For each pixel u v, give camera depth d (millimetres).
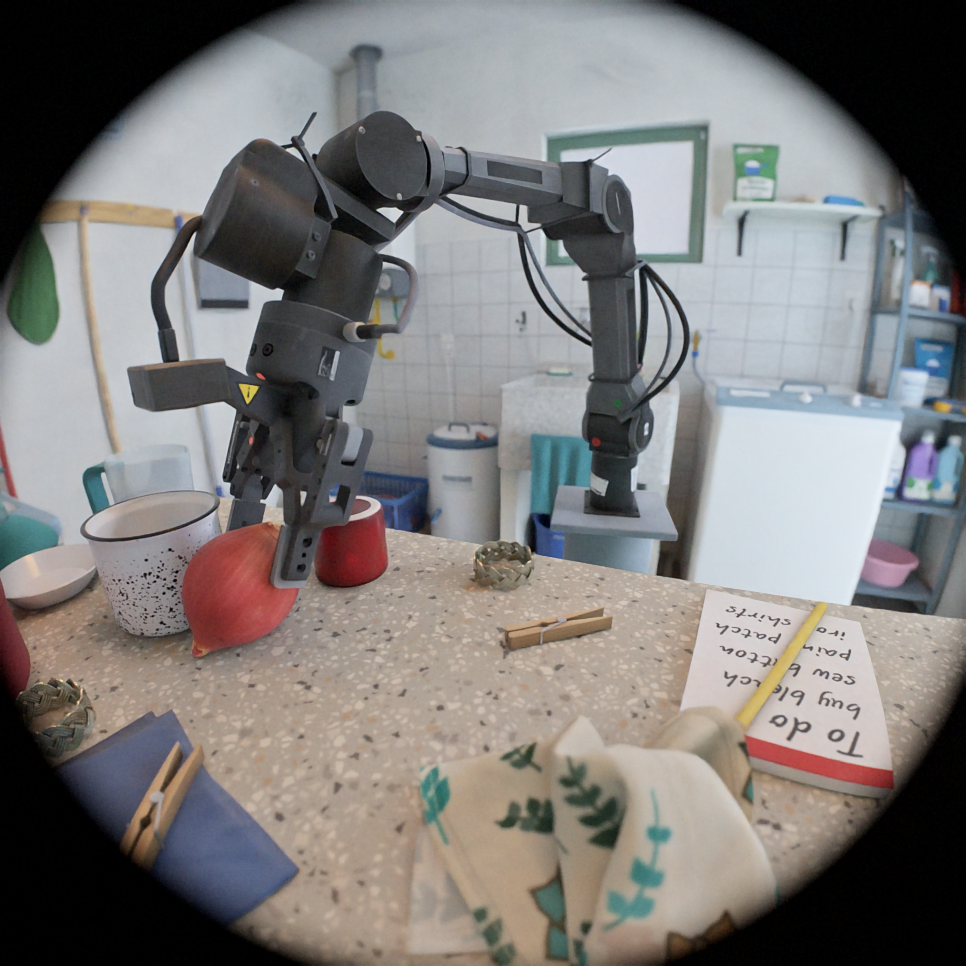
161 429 1583
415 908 139
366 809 179
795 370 1767
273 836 164
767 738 199
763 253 1682
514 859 153
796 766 181
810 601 320
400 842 166
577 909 132
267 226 227
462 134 1968
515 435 1658
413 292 254
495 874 148
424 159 283
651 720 224
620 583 353
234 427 320
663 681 251
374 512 348
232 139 1630
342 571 342
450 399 2404
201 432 1745
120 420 1435
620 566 630
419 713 232
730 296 1779
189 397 220
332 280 264
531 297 2086
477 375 2305
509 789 174
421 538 432
